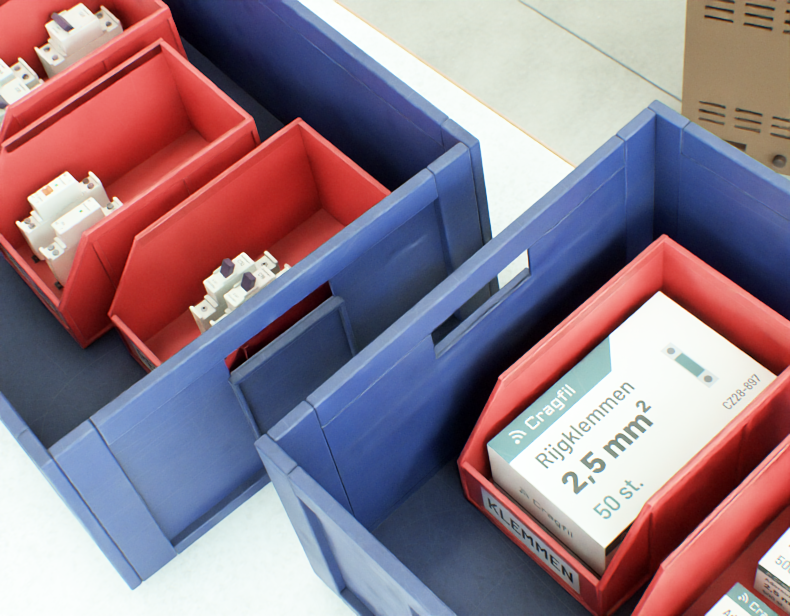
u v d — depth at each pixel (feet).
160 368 3.079
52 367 3.975
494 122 4.314
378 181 3.996
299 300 3.231
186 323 3.965
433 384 3.279
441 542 3.461
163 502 3.421
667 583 2.978
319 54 3.743
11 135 4.121
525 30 8.449
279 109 4.330
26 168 4.062
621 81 8.079
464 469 3.348
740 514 3.078
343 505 3.313
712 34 6.856
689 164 3.319
